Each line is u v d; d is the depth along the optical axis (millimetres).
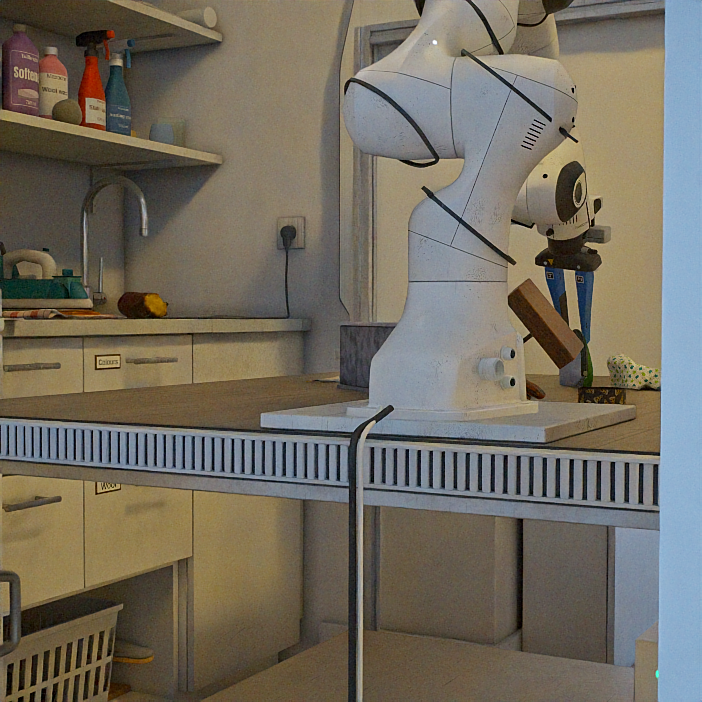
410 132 1298
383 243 2641
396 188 2623
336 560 3058
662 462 362
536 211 1826
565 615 2917
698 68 353
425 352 1229
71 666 2450
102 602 2604
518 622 3006
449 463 1128
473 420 1192
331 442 1187
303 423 1251
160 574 2681
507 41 1381
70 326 2261
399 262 2624
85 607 2625
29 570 2204
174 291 3269
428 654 2433
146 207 2996
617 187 2392
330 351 3050
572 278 2441
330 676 2283
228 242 3183
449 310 1274
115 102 2944
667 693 363
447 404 1210
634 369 1962
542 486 1088
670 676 362
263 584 2925
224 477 1299
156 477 1341
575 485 1071
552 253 1979
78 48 3162
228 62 3167
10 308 2706
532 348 2485
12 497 2162
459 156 1323
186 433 1270
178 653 2688
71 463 1346
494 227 1291
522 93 1259
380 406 1199
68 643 2641
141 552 2497
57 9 2836
